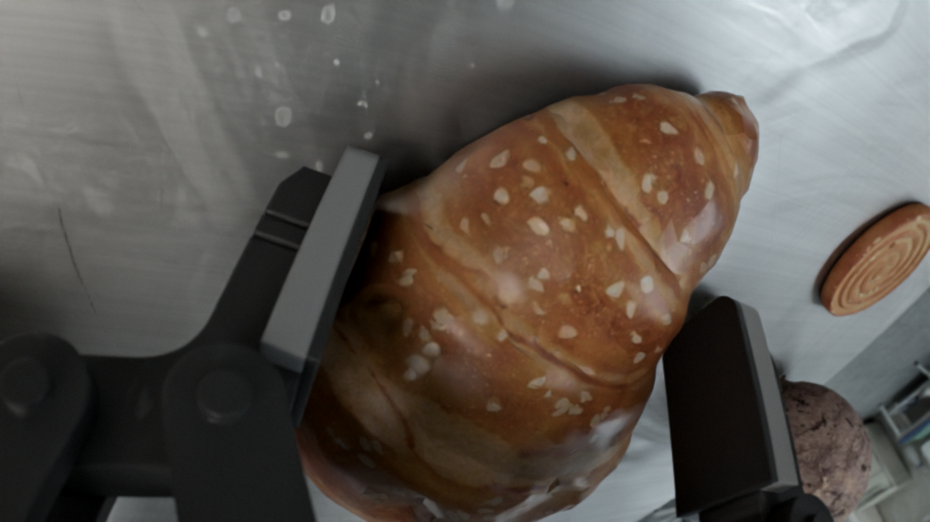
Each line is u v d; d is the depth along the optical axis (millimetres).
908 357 3260
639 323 79
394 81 83
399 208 82
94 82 69
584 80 90
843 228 145
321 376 81
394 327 77
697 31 87
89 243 90
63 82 67
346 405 79
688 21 85
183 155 83
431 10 75
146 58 69
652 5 81
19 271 89
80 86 69
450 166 84
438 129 91
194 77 74
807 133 111
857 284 161
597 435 86
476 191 77
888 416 3936
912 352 3203
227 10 68
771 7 85
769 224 133
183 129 79
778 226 135
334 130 87
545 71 87
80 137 75
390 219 81
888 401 4130
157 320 109
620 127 77
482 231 75
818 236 144
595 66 88
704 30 87
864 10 88
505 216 75
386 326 78
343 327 82
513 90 89
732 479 74
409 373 76
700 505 78
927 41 96
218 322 55
